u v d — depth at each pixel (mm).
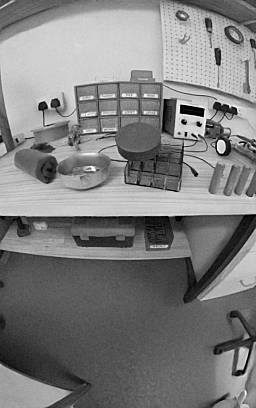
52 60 497
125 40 442
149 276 964
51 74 552
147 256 872
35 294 855
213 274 530
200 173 341
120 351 611
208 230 738
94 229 825
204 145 524
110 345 639
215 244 658
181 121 499
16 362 474
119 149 289
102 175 283
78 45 454
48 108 648
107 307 816
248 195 267
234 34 264
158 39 424
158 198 269
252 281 640
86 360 565
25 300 812
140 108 551
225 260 460
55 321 731
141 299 847
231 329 600
